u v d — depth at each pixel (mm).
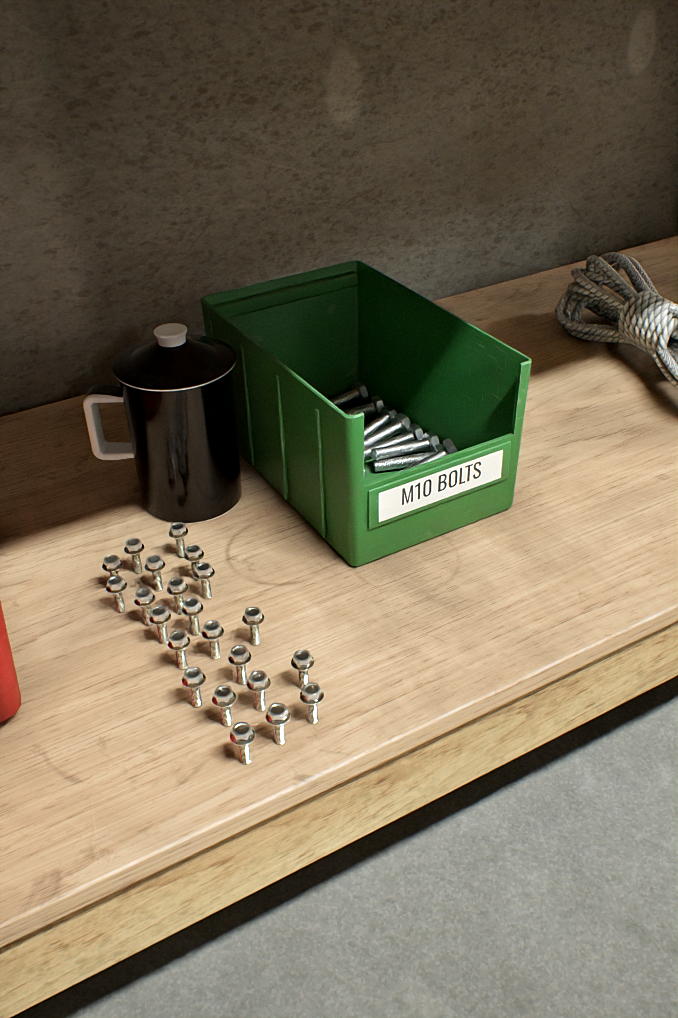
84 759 552
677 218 1324
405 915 735
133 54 870
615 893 745
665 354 862
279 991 690
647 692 916
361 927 729
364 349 870
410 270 1140
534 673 598
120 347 1002
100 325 980
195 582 681
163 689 596
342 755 549
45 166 879
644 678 687
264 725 569
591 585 665
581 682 646
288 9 920
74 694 595
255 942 721
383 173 1059
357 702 582
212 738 562
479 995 683
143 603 630
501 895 747
